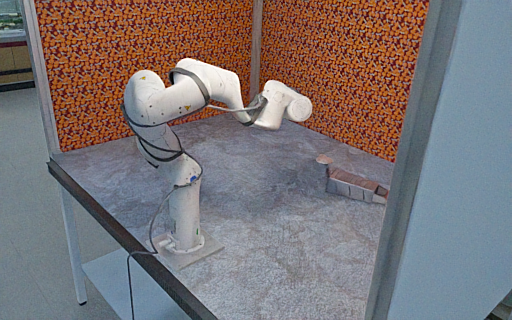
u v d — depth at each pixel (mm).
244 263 1407
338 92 2256
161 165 1349
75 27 1904
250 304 1251
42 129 4513
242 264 1402
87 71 2005
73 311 2366
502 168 846
